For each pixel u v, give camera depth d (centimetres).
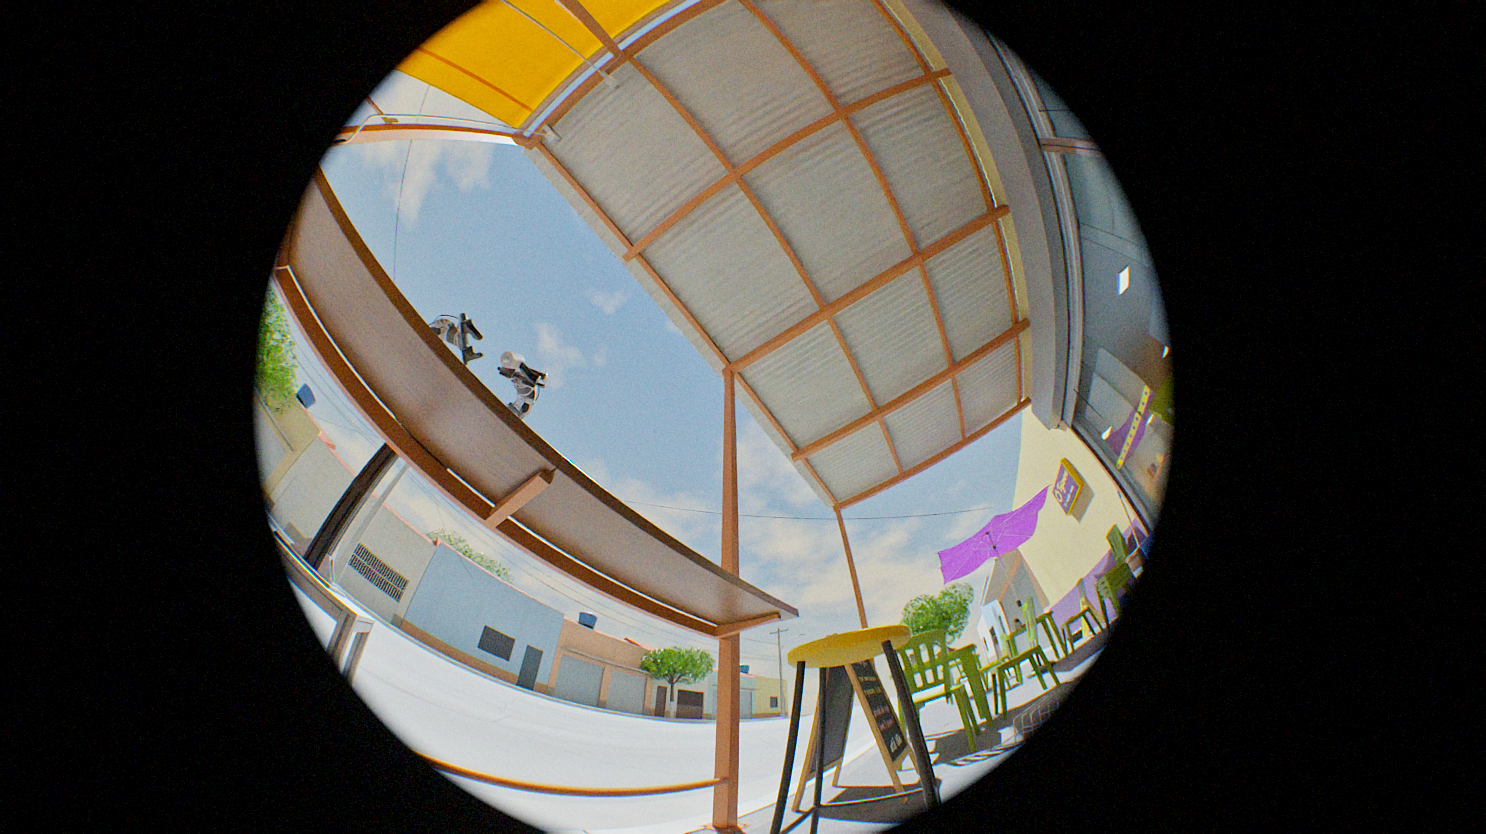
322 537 37.1
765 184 219.3
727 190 222.9
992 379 312.2
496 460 57.3
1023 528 309.7
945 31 74.4
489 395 50.3
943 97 143.1
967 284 251.6
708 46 148.4
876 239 239.0
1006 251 224.0
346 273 31.6
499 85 121.3
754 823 47.4
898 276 238.5
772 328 293.9
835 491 426.0
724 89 173.5
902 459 389.1
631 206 230.3
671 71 162.7
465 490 63.2
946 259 240.5
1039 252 153.4
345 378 42.4
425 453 57.4
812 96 171.3
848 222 232.5
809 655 54.7
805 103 176.3
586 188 220.2
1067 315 167.5
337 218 25.2
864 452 383.2
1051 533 318.4
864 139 188.4
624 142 199.2
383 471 65.2
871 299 270.3
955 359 300.1
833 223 235.2
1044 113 71.9
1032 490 373.4
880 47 132.8
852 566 349.0
